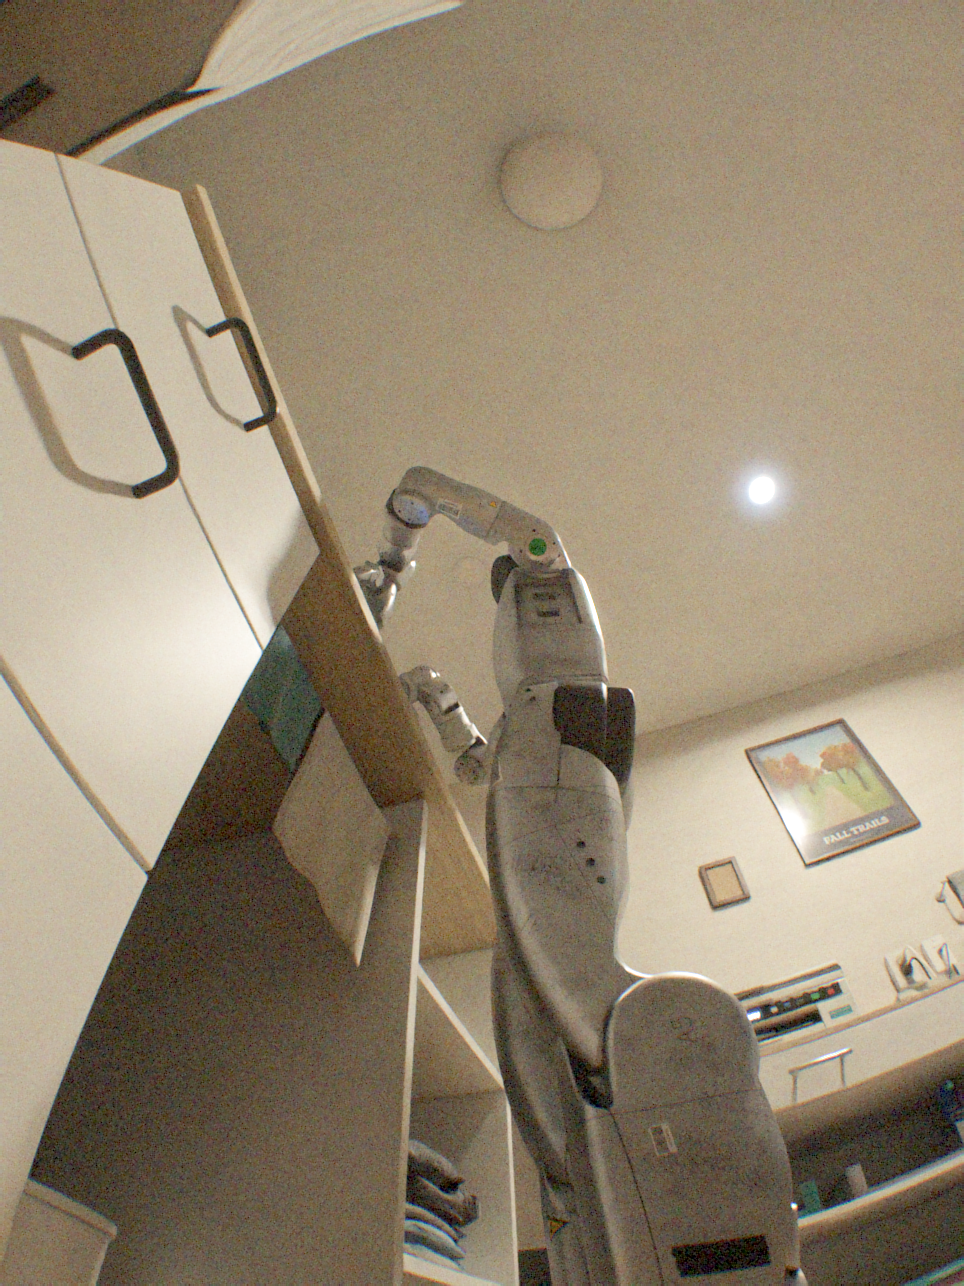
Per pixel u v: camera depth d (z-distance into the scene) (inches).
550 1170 15.71
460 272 73.71
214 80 15.00
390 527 37.79
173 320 17.86
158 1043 23.84
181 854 35.97
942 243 69.18
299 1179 17.37
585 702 21.06
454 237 71.56
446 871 37.49
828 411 82.08
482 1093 32.04
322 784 25.20
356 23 16.10
